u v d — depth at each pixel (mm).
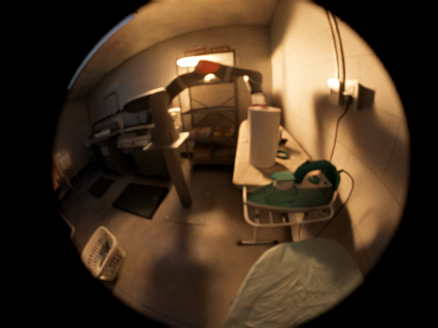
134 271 607
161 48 1362
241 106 1895
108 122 2160
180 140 982
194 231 1140
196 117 2046
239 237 1081
